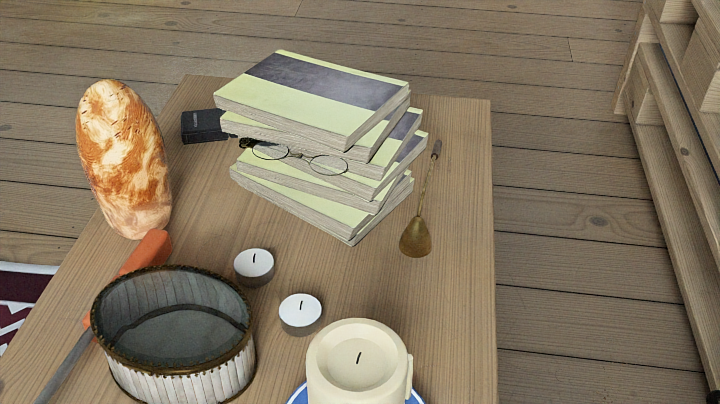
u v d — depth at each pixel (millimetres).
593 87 1688
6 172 1395
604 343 1086
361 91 645
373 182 635
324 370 430
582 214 1323
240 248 662
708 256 1136
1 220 1284
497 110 1601
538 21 1963
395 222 694
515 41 1867
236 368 516
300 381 548
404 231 656
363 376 431
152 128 608
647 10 1415
